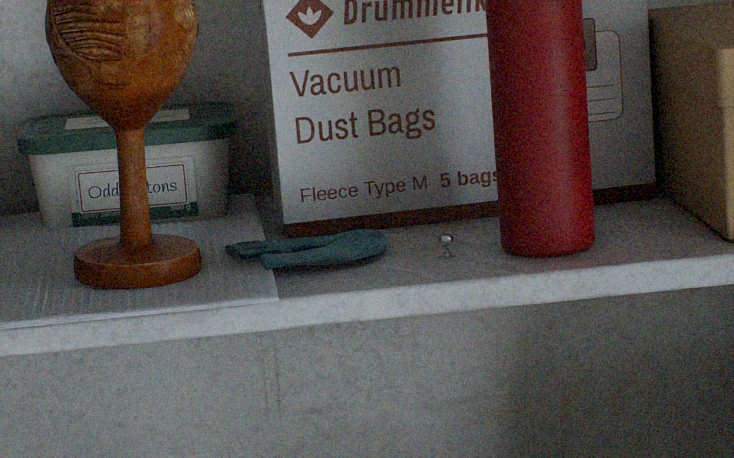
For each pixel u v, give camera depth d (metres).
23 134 1.349
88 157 1.342
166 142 1.339
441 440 1.514
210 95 1.444
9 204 1.447
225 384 1.489
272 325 1.172
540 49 1.187
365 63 1.298
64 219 1.353
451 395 1.507
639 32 1.323
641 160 1.340
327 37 1.290
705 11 1.347
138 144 1.215
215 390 1.489
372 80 1.301
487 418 1.514
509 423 1.516
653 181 1.345
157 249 1.222
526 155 1.203
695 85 1.237
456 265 1.214
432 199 1.323
